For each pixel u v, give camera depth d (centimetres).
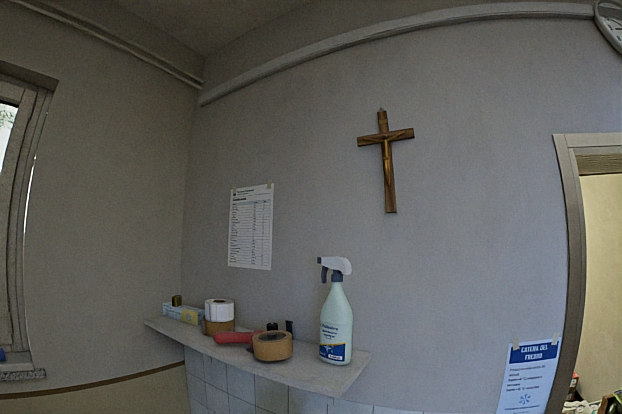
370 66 74.8
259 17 102.2
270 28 103.2
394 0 71.6
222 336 67.0
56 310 61.4
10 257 53.9
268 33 103.2
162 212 106.3
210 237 103.3
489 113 54.3
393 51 70.8
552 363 36.6
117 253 86.2
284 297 81.3
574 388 126.9
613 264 117.2
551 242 42.9
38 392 46.2
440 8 62.2
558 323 38.3
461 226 56.7
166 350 98.8
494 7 49.5
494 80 53.3
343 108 78.4
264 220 89.2
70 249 69.6
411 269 62.3
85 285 73.0
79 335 67.0
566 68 39.6
